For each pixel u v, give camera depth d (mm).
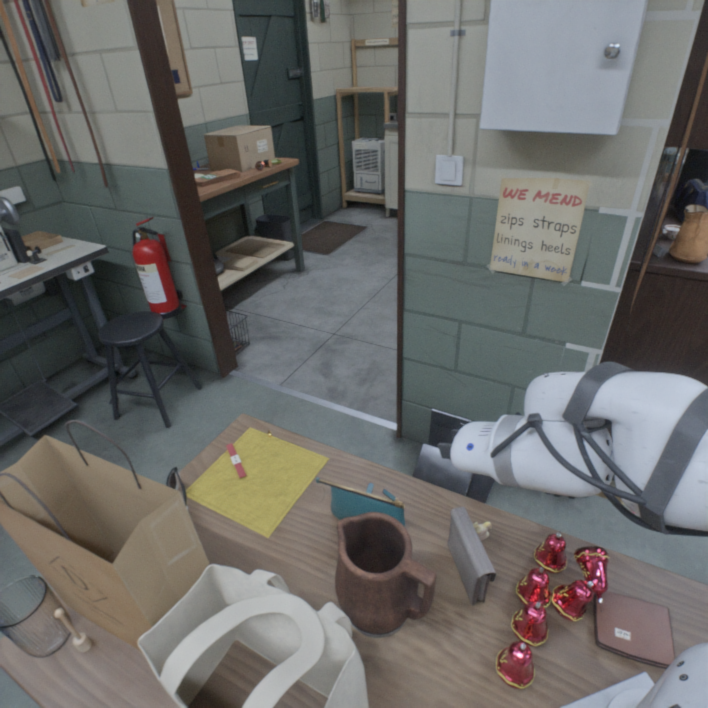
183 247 2188
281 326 3021
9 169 2231
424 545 843
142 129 1924
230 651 705
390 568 773
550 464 440
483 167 1349
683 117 1299
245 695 655
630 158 1163
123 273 2552
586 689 639
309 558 832
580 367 1527
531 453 453
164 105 1844
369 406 2321
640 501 357
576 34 970
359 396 2390
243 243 3641
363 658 690
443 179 1411
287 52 3909
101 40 1783
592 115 1032
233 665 689
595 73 989
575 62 996
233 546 859
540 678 654
